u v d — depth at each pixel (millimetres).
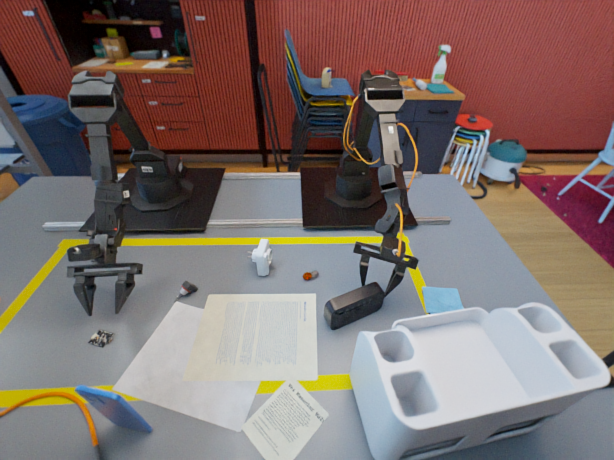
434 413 387
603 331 1733
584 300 1897
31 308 738
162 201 1021
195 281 816
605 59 2572
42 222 981
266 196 1130
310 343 689
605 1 2307
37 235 934
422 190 1193
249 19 2240
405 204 700
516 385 510
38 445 530
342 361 660
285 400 596
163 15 2571
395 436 416
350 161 1015
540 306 526
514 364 519
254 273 843
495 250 943
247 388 611
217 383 617
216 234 961
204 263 866
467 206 1119
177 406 583
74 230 956
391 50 2435
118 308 694
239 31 2290
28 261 852
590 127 2972
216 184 1134
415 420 380
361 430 562
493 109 2795
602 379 426
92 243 697
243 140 2843
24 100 2209
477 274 865
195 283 811
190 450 531
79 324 709
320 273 850
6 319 713
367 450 539
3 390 596
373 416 480
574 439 561
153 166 985
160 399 591
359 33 2339
